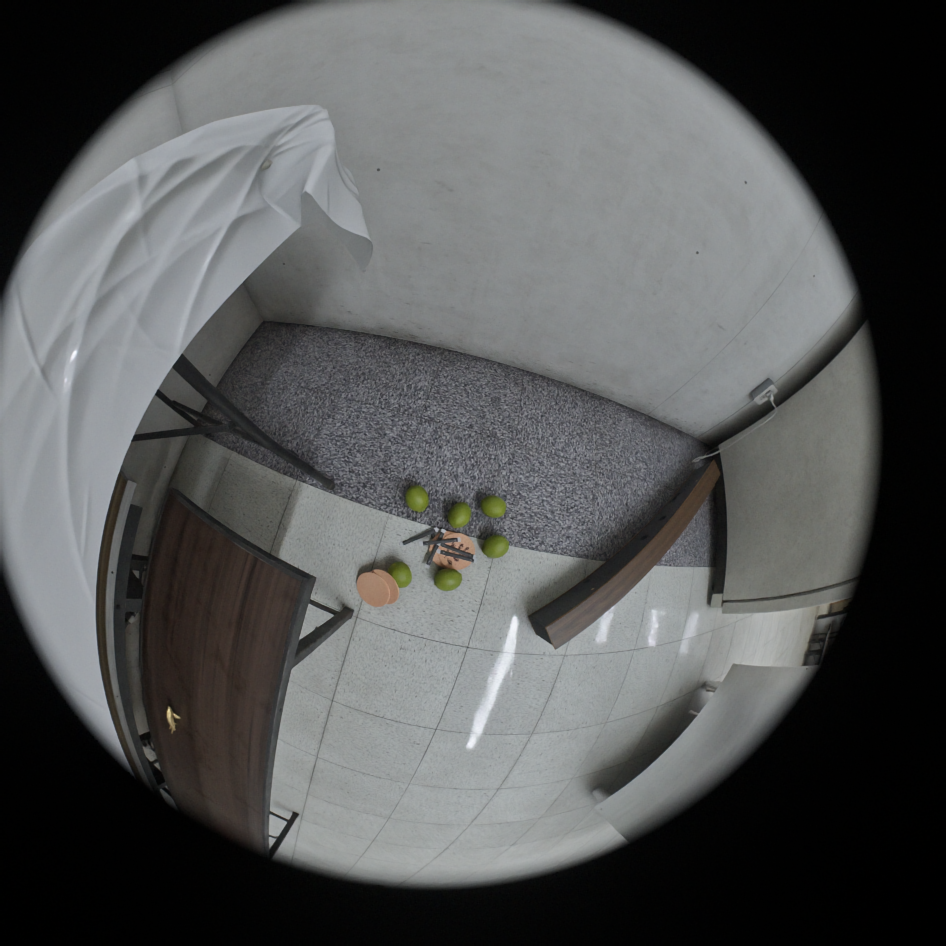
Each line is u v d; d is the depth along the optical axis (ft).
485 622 1.817
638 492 2.312
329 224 1.036
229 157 0.220
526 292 2.013
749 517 1.416
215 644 0.546
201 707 0.358
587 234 1.319
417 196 1.446
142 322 0.271
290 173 0.431
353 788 0.788
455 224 1.616
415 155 1.121
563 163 0.906
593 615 1.461
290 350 2.985
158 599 0.561
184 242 0.279
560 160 0.895
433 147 1.044
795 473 0.764
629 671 1.426
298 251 2.081
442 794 0.810
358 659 1.628
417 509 2.097
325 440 2.477
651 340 1.847
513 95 0.547
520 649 1.692
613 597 1.509
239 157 0.245
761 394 1.281
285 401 2.658
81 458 0.169
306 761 0.927
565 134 0.701
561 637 1.404
